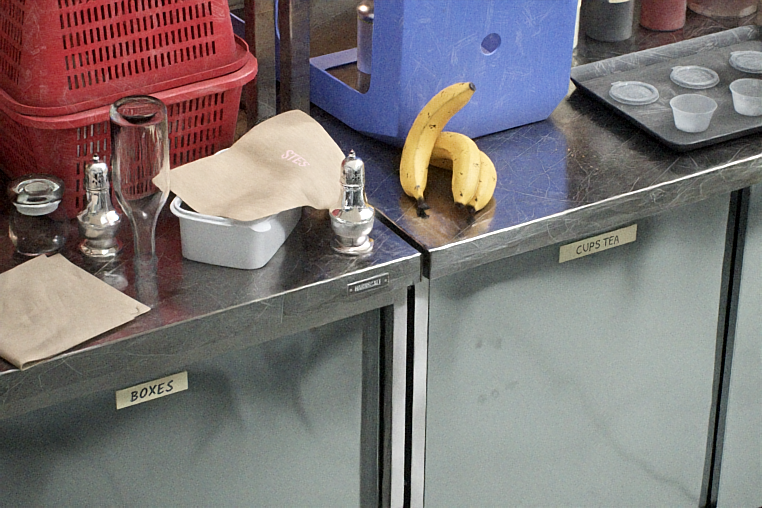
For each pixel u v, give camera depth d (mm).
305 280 2454
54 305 2388
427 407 2739
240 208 2455
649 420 2976
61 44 2467
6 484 2405
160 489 2526
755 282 2939
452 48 2683
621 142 2778
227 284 2443
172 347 2377
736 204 2883
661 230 2827
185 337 2381
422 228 2566
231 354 2496
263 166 2568
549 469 2910
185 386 2478
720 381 3021
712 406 3035
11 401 2294
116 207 2494
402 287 2520
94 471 2462
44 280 2436
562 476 2930
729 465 3078
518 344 2776
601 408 2913
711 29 3108
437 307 2675
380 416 2670
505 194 2646
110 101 2505
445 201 2628
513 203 2626
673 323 2917
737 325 2958
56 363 2303
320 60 2985
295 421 2593
